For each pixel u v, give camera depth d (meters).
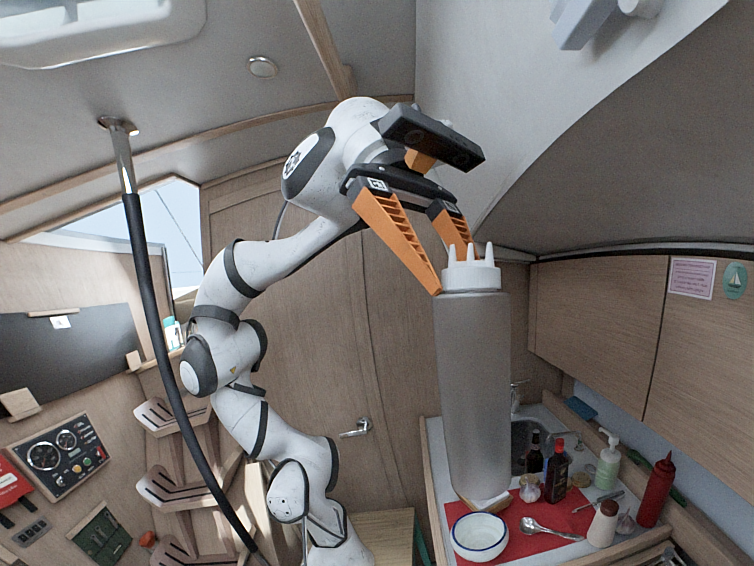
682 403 0.467
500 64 0.145
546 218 0.495
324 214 0.265
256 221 0.511
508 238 0.714
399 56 0.204
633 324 0.544
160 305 0.635
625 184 0.279
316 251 0.337
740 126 0.097
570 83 0.122
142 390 0.593
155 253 0.497
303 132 0.351
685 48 0.050
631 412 0.608
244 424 0.412
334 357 0.875
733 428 0.375
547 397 1.211
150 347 0.619
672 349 0.463
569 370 0.840
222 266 0.232
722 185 0.192
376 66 0.214
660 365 0.500
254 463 0.858
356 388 0.961
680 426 0.481
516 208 0.454
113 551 0.341
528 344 1.110
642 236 0.446
